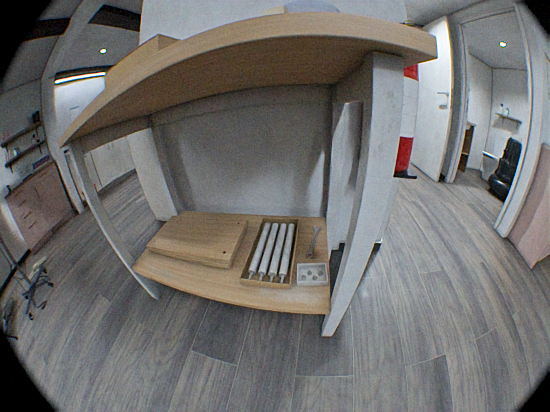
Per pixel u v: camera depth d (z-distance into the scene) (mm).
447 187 1495
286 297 452
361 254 279
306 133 629
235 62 184
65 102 909
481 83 1306
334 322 444
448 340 365
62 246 784
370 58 139
